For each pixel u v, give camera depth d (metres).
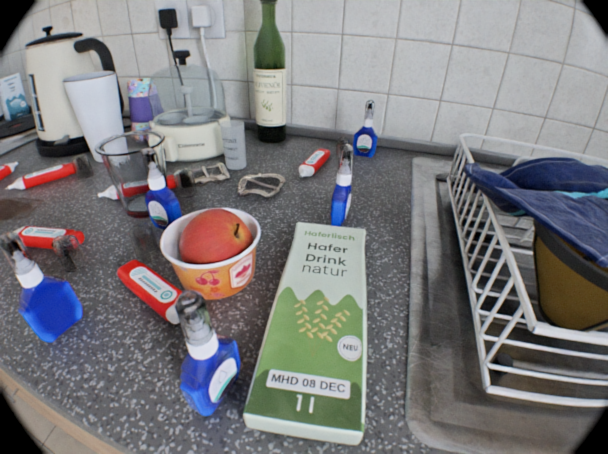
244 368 0.228
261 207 0.419
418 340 0.248
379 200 0.445
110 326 0.251
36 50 0.458
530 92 0.506
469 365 0.237
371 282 0.308
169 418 0.193
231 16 0.580
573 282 0.195
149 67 0.689
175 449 0.177
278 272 0.315
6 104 0.761
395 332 0.259
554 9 0.422
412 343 0.247
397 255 0.344
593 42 0.424
